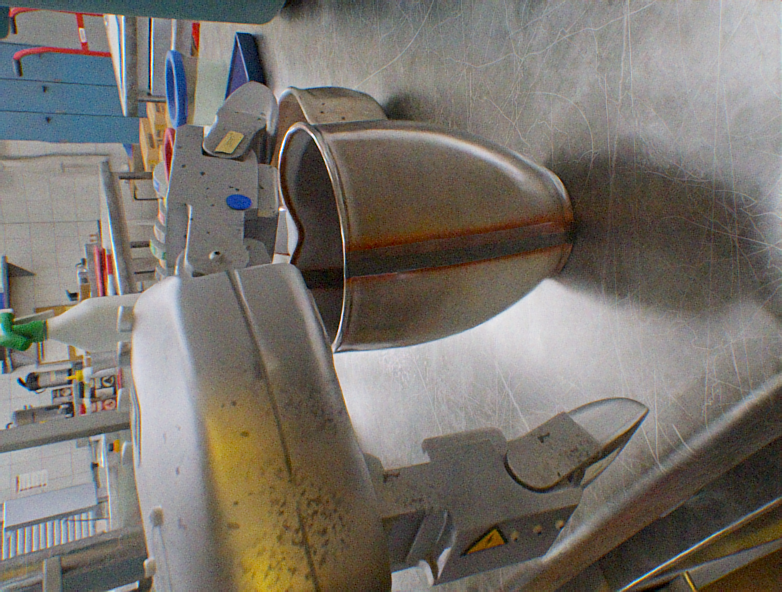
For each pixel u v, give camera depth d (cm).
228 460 13.5
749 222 21.7
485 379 36.2
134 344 16.1
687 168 23.6
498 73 33.0
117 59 246.0
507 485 17.4
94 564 80.7
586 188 28.1
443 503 16.6
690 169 23.5
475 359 37.0
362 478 14.8
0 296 674.8
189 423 13.8
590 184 27.8
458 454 17.7
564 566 34.0
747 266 21.9
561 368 30.4
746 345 22.1
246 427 13.8
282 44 63.2
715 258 22.9
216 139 20.1
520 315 32.9
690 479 27.3
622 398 21.1
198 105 101.4
